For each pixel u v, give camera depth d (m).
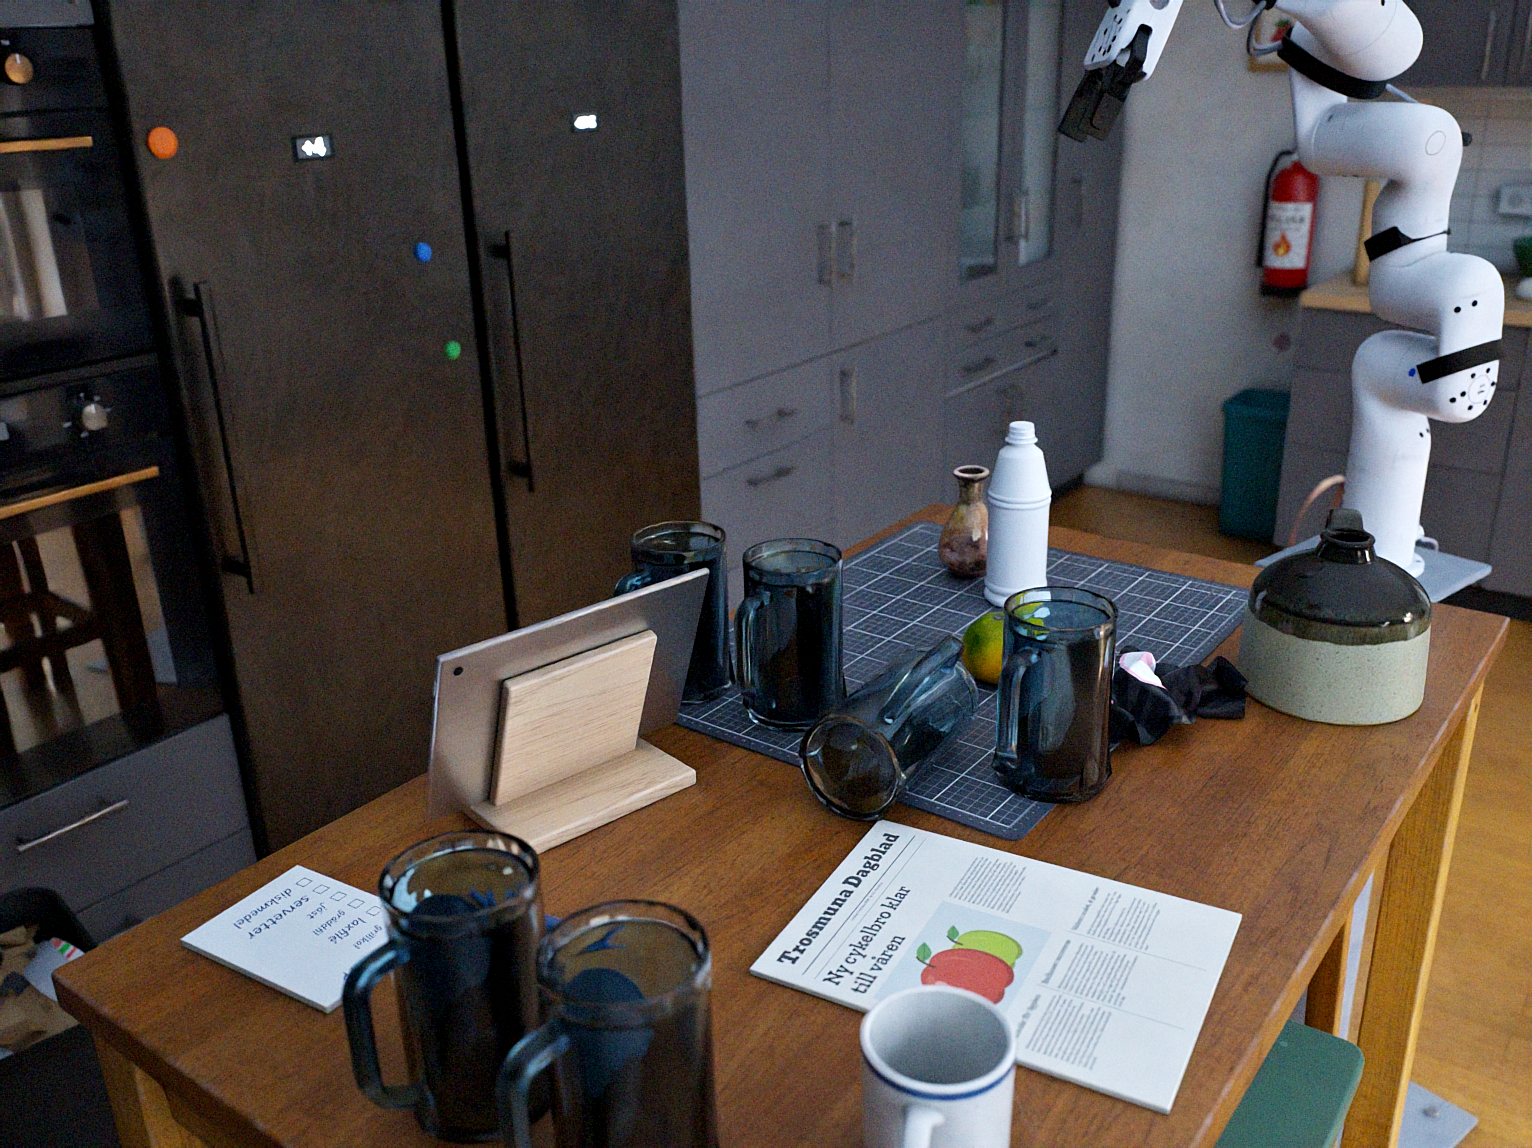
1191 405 4.872
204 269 2.057
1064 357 4.695
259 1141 0.805
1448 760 1.447
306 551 2.307
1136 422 5.020
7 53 1.802
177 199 2.001
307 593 2.326
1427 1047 2.322
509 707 1.036
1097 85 1.447
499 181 2.481
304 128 2.143
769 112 3.141
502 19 2.412
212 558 2.171
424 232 2.368
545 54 2.507
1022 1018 0.862
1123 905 0.969
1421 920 1.521
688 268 2.949
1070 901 0.976
